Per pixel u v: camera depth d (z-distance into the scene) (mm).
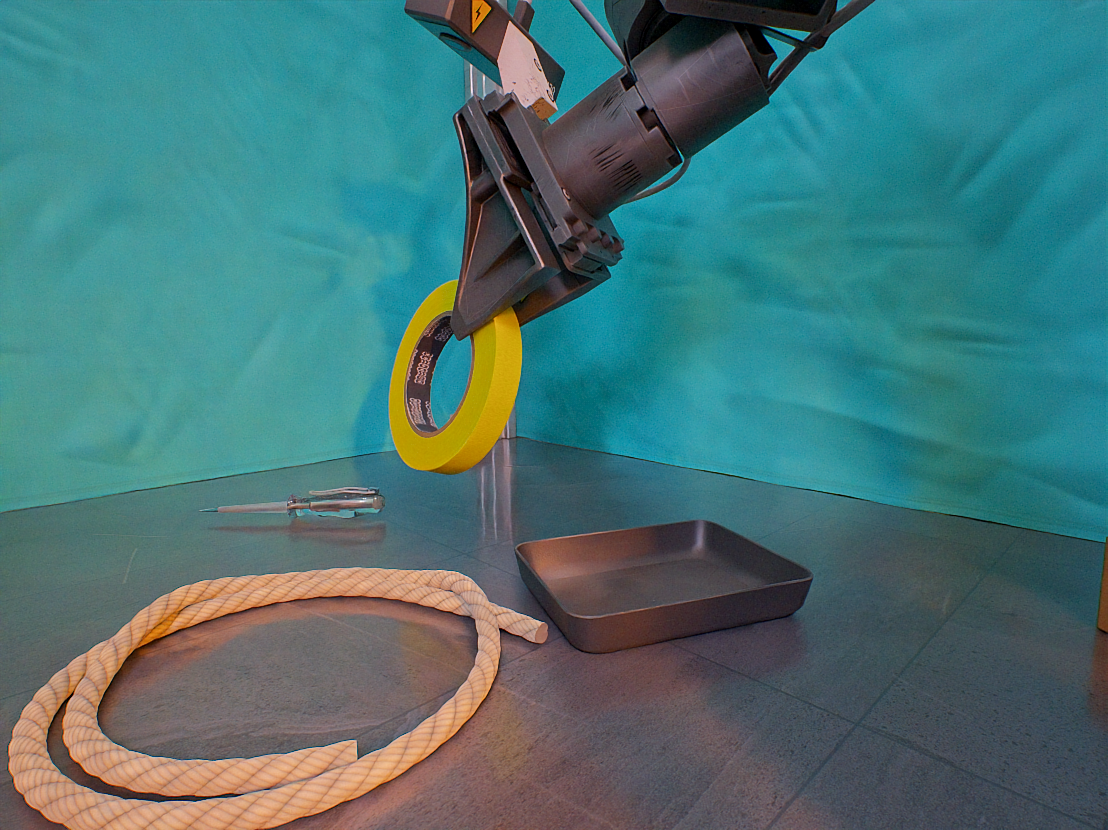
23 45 483
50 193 502
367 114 680
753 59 287
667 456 643
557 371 753
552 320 750
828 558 375
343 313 684
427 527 444
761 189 540
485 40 329
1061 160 393
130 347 550
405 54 707
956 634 281
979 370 438
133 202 542
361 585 325
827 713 225
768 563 328
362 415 710
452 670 256
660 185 396
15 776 189
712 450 606
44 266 503
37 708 218
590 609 306
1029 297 412
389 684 247
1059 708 226
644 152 308
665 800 184
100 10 515
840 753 203
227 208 593
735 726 218
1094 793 185
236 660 266
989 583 336
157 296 561
